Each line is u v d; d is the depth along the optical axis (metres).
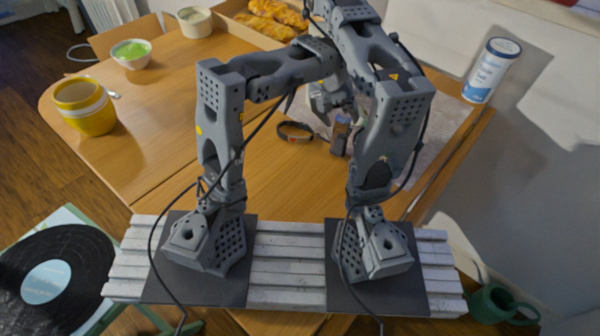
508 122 0.794
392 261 0.368
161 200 0.538
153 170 0.576
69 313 0.674
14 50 2.011
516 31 0.668
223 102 0.284
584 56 0.619
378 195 0.400
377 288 0.417
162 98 0.696
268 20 0.853
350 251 0.428
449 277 0.436
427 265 0.452
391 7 0.816
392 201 0.556
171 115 0.665
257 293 0.412
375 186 0.385
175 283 0.410
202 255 0.374
